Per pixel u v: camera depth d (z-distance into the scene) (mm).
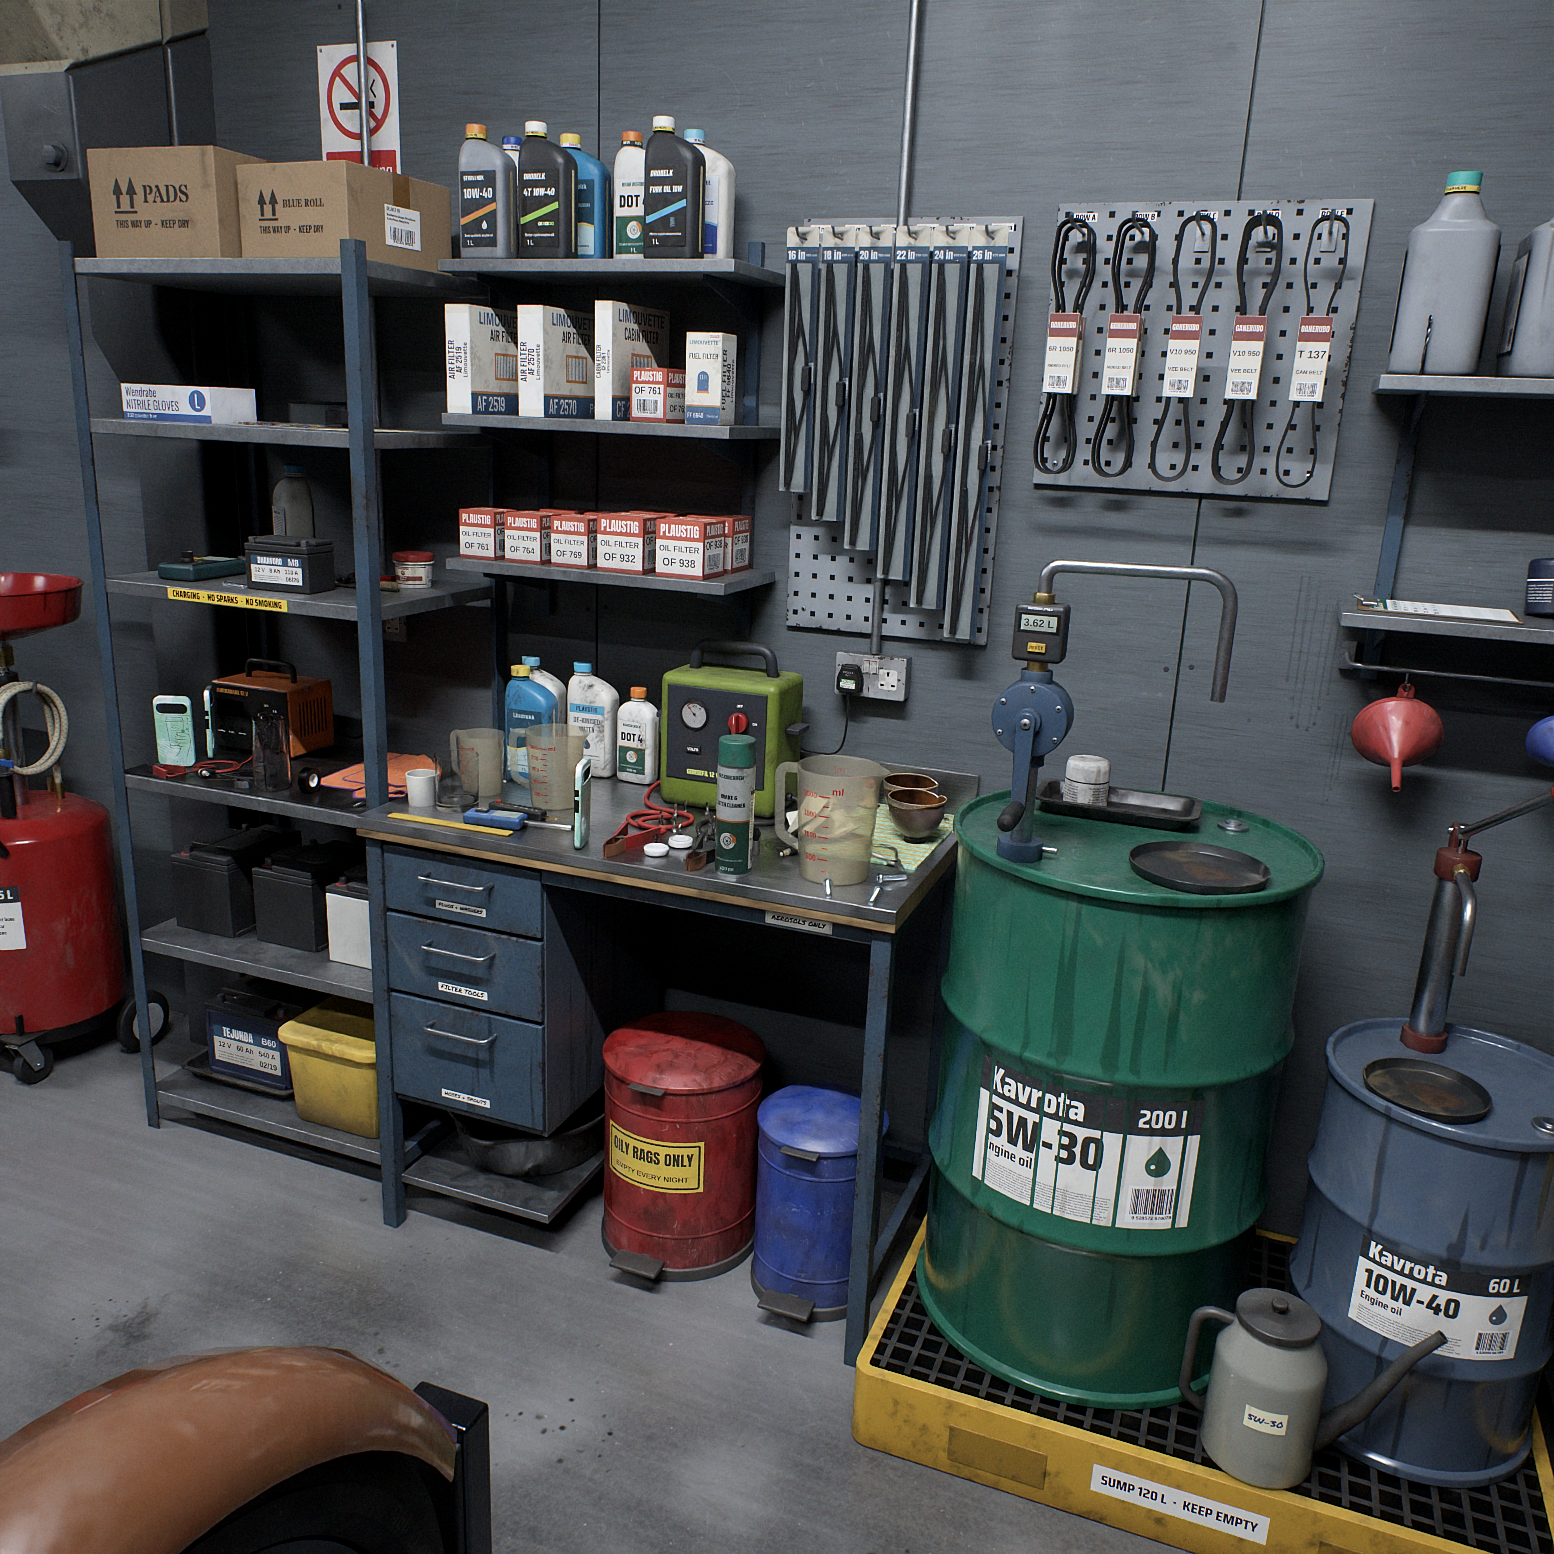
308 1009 3056
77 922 3185
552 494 2795
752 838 2229
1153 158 2224
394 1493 823
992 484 2441
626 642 2821
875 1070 2206
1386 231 2125
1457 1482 1959
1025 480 2431
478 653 2968
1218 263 2213
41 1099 3145
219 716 2981
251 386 3019
